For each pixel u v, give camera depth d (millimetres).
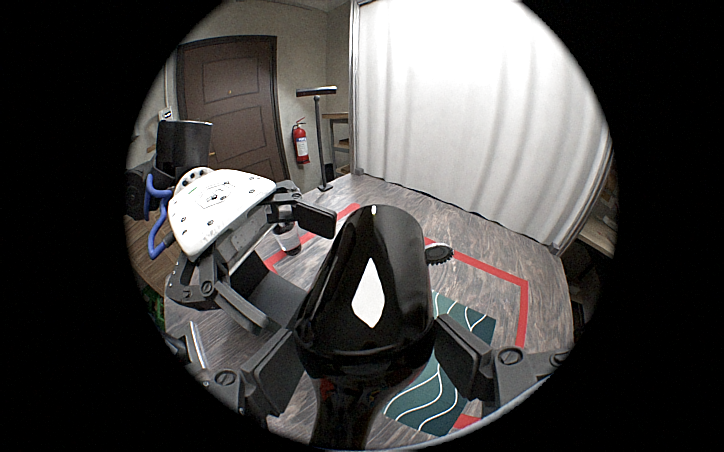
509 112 352
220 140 878
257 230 113
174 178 81
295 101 1342
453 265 388
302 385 137
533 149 337
